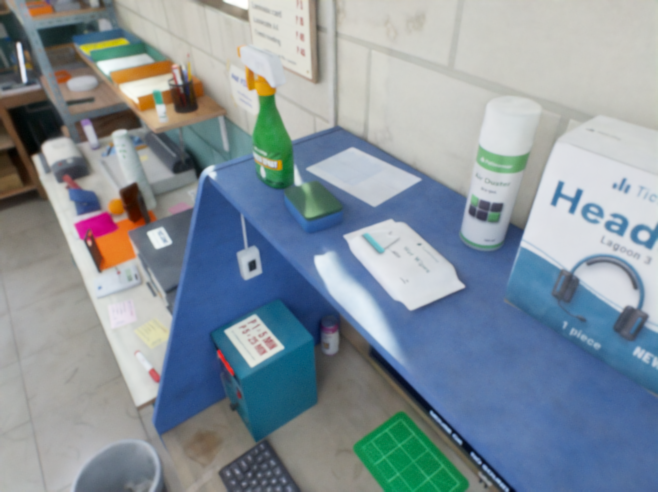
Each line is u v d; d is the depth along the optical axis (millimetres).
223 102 1544
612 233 427
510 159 555
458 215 719
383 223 683
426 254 596
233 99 1421
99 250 1587
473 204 619
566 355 505
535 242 498
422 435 1136
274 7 1003
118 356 1299
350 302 575
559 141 431
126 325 1391
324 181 809
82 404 2051
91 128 2260
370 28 812
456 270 618
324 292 600
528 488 396
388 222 684
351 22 847
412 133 827
